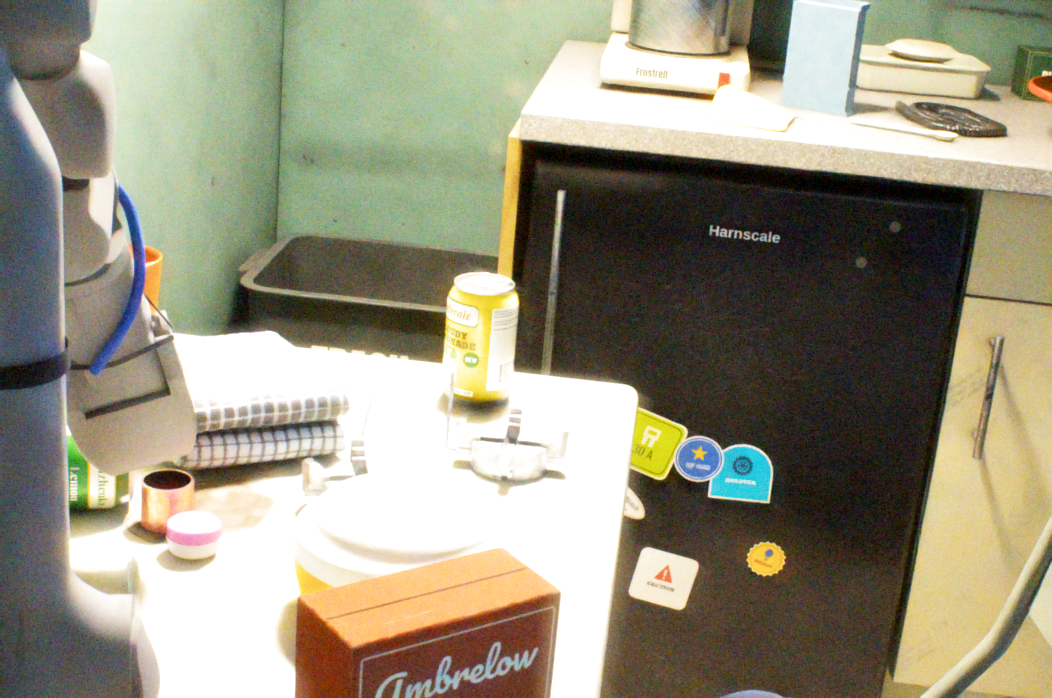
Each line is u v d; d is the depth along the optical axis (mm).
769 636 2160
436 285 2580
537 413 1453
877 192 1954
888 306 1989
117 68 1827
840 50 2051
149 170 1985
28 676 754
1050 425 2027
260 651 1024
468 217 2628
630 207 1983
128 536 1159
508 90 2551
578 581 1152
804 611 2141
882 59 2263
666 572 2142
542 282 2028
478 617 757
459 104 2567
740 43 2257
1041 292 1971
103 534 1159
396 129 2592
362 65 2563
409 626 739
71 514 1184
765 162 1915
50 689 760
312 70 2575
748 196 1962
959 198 1962
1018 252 1957
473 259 2561
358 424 1394
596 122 1922
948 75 2275
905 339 2000
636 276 2012
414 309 2274
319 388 1298
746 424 2061
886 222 1953
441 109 2573
